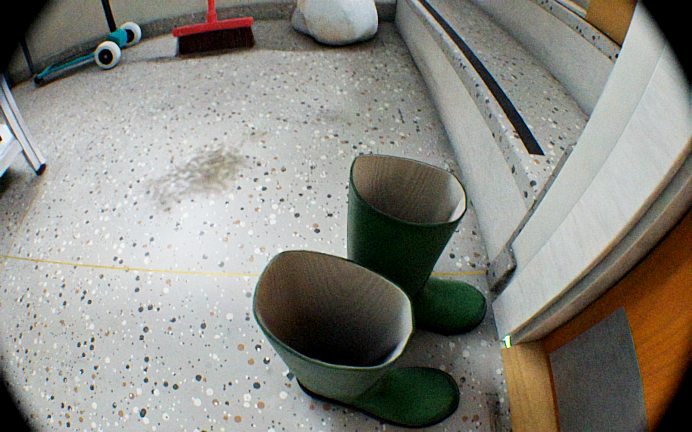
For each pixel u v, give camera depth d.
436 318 0.418
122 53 1.047
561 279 0.301
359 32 0.910
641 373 0.201
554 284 0.313
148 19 1.062
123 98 0.801
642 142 0.178
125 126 0.710
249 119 0.714
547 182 0.347
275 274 0.210
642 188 0.184
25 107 0.864
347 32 0.893
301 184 0.597
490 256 0.513
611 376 0.245
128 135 0.686
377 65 0.899
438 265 0.508
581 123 0.497
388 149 0.665
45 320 0.394
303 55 0.926
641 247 0.213
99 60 0.912
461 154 0.633
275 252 0.511
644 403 0.182
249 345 0.421
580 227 0.272
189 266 0.487
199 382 0.382
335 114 0.732
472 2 0.973
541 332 0.382
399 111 0.752
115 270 0.471
